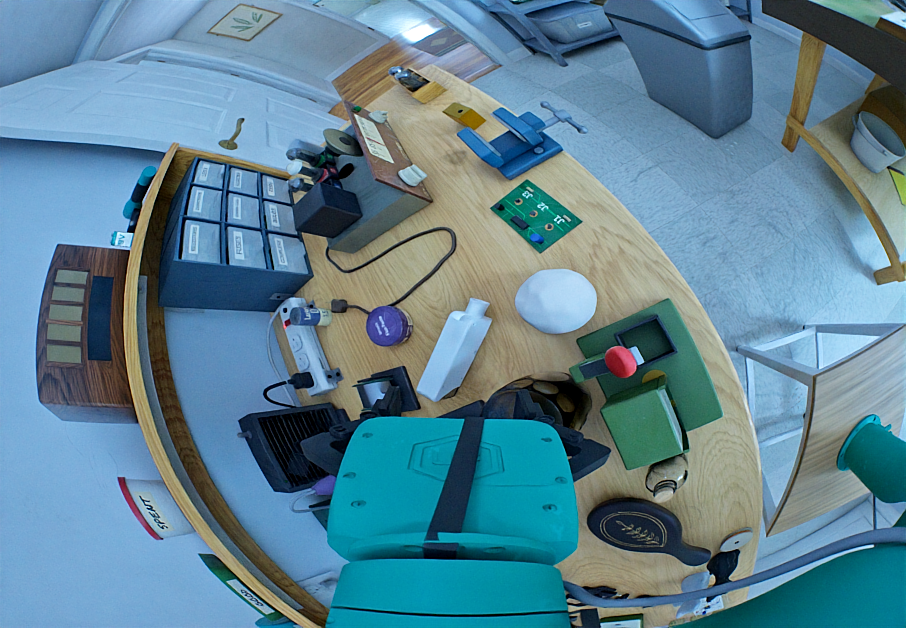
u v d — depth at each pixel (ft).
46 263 0.641
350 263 1.645
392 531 0.269
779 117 1.775
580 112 3.587
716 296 2.777
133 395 0.649
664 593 0.507
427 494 0.342
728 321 2.682
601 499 0.920
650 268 0.940
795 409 1.964
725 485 0.664
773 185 2.226
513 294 1.185
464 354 1.155
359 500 0.327
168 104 1.453
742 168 2.460
